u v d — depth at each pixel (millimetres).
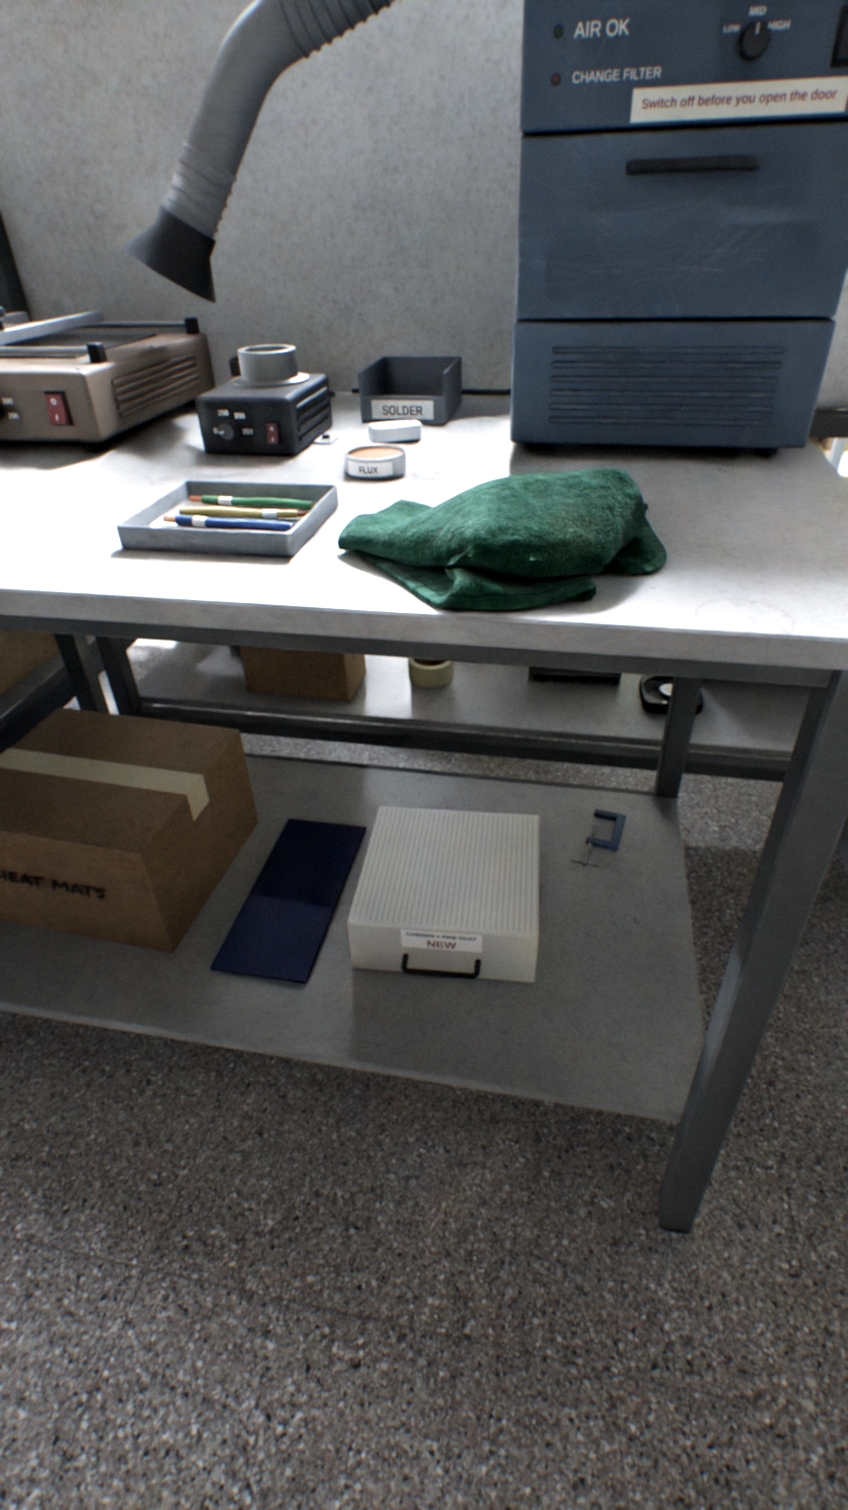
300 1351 881
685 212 676
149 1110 1125
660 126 651
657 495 701
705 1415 825
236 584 555
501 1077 939
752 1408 829
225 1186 1034
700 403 760
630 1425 820
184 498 709
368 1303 918
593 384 768
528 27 627
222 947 1114
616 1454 801
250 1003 1038
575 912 1157
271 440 830
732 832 1590
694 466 776
